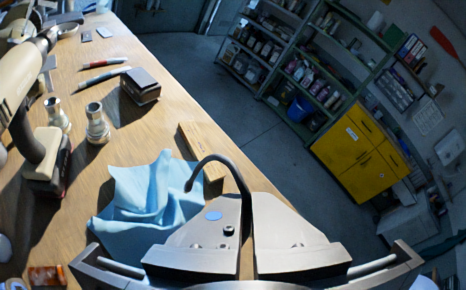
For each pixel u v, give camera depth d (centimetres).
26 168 15.6
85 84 36.7
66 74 36.7
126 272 5.7
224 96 217.0
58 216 20.1
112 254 21.1
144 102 41.6
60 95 32.5
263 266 5.2
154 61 55.7
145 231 23.9
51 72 34.3
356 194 186.9
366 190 176.4
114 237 21.8
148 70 51.6
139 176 31.7
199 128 45.6
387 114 170.6
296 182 178.5
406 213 154.3
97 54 46.7
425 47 93.8
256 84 249.0
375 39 140.7
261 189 42.0
